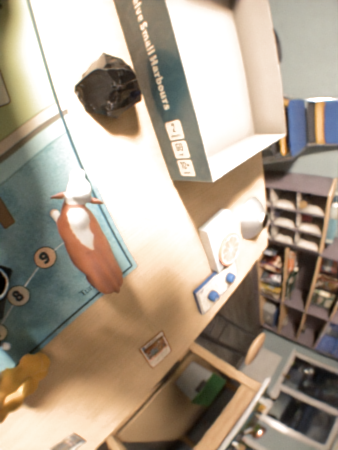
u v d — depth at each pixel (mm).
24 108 107
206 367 1809
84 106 153
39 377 151
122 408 306
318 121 1249
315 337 3044
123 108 174
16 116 104
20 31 69
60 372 194
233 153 326
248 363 1432
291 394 2795
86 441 231
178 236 332
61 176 160
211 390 1457
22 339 149
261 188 543
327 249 1768
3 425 116
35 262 157
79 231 134
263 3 207
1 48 66
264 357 3420
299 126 1159
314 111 1222
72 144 159
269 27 240
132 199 243
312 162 1579
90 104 153
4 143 104
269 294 2693
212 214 393
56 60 109
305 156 1585
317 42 893
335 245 1784
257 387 1130
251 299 2943
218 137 339
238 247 451
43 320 171
